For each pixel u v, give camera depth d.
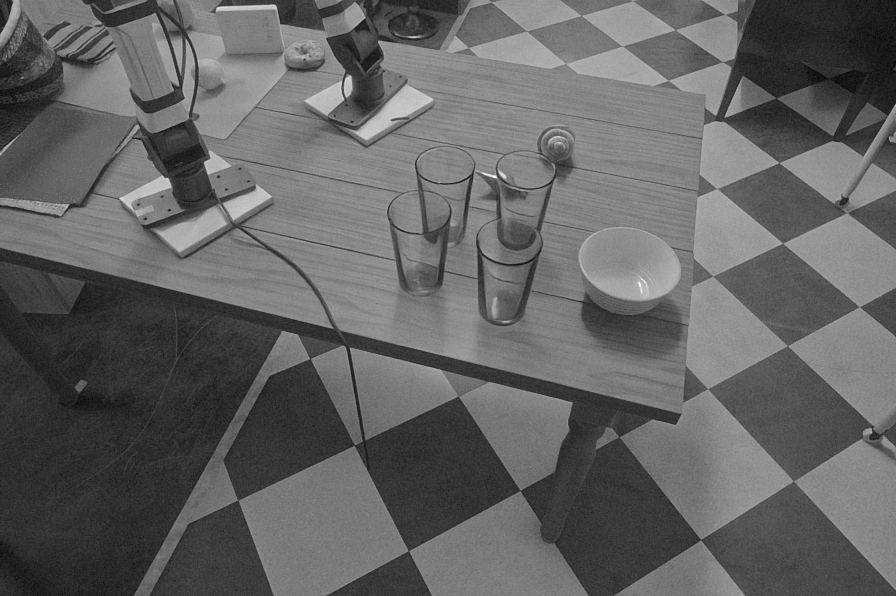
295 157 1.268
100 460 1.689
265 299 1.045
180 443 1.722
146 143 1.062
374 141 1.302
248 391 1.823
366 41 1.262
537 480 1.671
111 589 1.493
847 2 2.187
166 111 1.032
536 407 1.804
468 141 1.306
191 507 1.614
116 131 1.298
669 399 0.939
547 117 1.359
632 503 1.636
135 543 1.558
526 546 1.566
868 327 1.993
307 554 1.547
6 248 1.107
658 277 1.043
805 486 1.670
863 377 1.879
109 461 1.688
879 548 1.573
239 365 1.878
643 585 1.513
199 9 2.941
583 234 1.146
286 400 1.808
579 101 1.397
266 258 1.101
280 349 1.913
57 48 1.481
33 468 1.673
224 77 1.402
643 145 1.305
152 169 1.240
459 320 1.024
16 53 1.267
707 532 1.592
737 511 1.626
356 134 1.293
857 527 1.605
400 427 1.760
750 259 2.164
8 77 1.267
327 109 1.342
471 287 1.066
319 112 1.342
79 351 1.901
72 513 1.602
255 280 1.070
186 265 1.088
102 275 1.082
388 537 1.575
